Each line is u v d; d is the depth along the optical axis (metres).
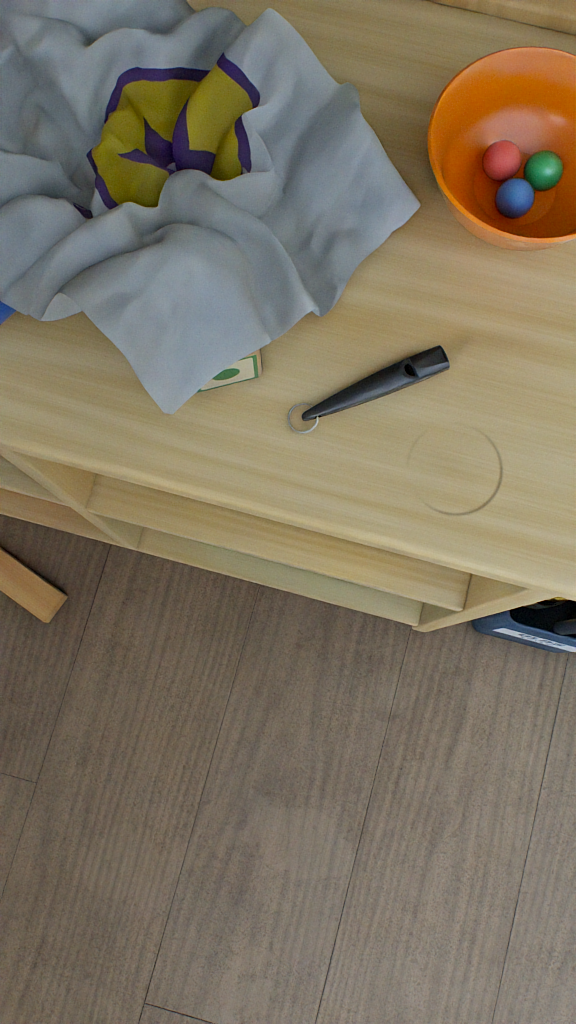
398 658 1.031
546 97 0.468
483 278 0.478
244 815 0.999
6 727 1.017
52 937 0.974
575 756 1.011
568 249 0.481
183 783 1.005
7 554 1.035
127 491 0.747
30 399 0.465
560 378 0.468
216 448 0.460
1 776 1.007
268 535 0.740
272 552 0.737
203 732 1.016
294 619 1.040
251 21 0.508
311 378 0.468
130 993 0.964
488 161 0.465
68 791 1.003
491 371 0.468
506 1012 0.960
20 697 1.023
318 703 1.022
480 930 0.976
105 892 0.983
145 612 1.042
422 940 0.974
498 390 0.466
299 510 0.454
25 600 1.024
